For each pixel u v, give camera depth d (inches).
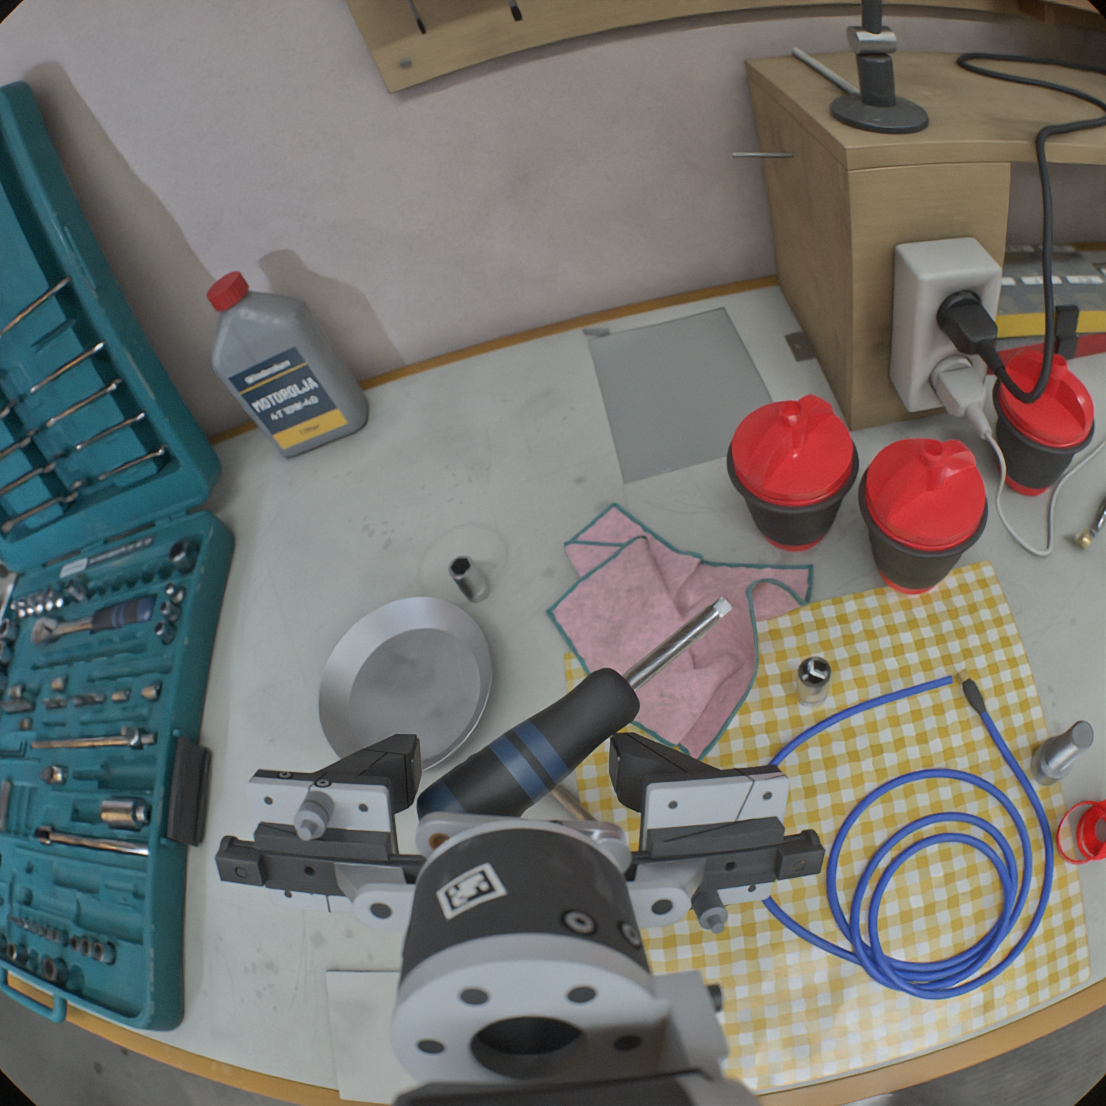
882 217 15.11
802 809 15.93
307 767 20.66
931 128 13.43
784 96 16.34
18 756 23.28
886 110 13.57
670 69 19.91
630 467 23.69
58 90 16.13
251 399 26.31
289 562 25.98
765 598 18.68
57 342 21.54
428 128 21.52
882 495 15.51
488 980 4.21
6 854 20.40
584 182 23.93
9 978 17.86
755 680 18.29
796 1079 11.83
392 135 21.58
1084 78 14.67
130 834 19.51
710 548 21.06
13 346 22.42
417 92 20.22
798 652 18.35
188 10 15.38
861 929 13.65
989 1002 11.18
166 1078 43.84
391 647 21.69
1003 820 13.80
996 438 18.71
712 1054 3.69
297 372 25.73
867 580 18.89
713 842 7.10
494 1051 4.67
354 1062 14.53
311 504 27.46
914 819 14.76
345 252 25.64
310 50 18.09
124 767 21.82
